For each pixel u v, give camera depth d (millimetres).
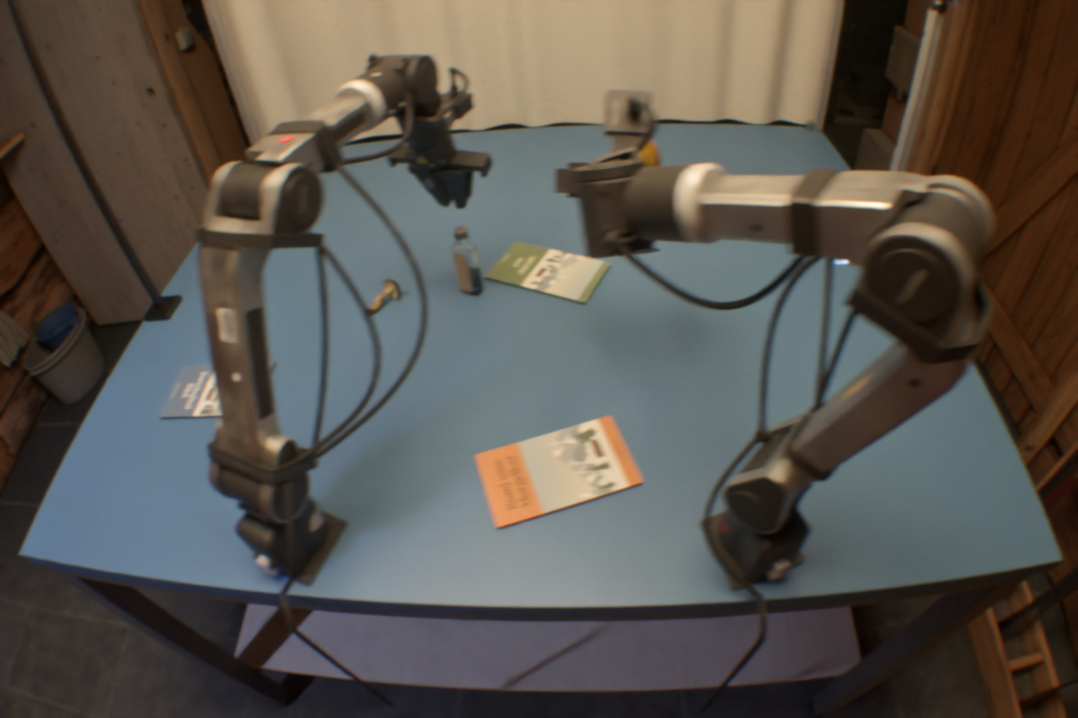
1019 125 1477
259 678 1212
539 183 1156
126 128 1736
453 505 685
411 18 1156
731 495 523
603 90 1264
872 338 809
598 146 1250
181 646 954
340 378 838
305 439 767
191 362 892
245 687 1174
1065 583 983
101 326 2469
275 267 1046
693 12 1124
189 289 1033
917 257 270
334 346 884
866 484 652
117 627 1470
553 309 898
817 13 1089
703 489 672
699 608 592
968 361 311
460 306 920
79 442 794
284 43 1192
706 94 1265
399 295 952
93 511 705
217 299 472
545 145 1270
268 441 539
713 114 1303
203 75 1937
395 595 614
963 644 1261
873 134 2255
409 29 1175
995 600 654
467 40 1189
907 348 304
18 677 1331
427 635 1219
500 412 773
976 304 328
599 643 1182
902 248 275
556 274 944
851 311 421
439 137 701
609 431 731
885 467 664
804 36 1140
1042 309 1509
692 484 678
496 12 1161
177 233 2094
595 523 656
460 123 1360
